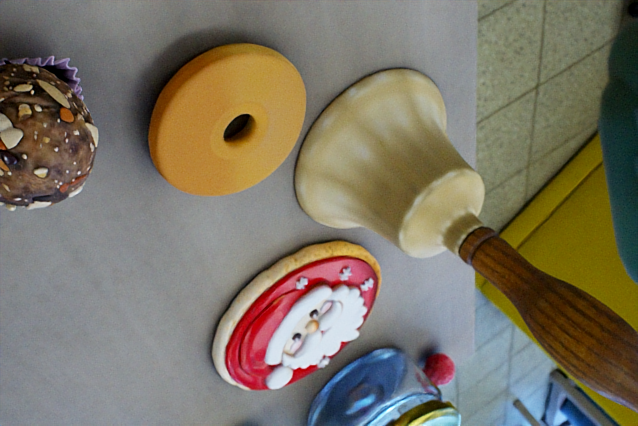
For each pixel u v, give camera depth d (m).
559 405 3.397
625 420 1.697
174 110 0.211
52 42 0.190
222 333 0.308
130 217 0.244
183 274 0.279
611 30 1.727
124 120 0.218
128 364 0.294
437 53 0.283
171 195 0.249
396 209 0.255
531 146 1.859
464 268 0.417
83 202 0.229
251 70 0.218
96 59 0.200
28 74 0.170
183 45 0.214
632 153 0.068
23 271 0.233
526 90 1.679
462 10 0.275
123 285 0.263
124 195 0.237
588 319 0.210
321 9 0.235
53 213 0.225
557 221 1.973
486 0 1.396
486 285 2.016
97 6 0.191
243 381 0.332
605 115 0.070
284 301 0.307
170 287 0.279
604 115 0.070
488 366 2.737
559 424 3.645
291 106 0.238
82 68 0.200
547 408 3.649
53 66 0.186
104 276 0.255
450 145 0.269
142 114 0.221
